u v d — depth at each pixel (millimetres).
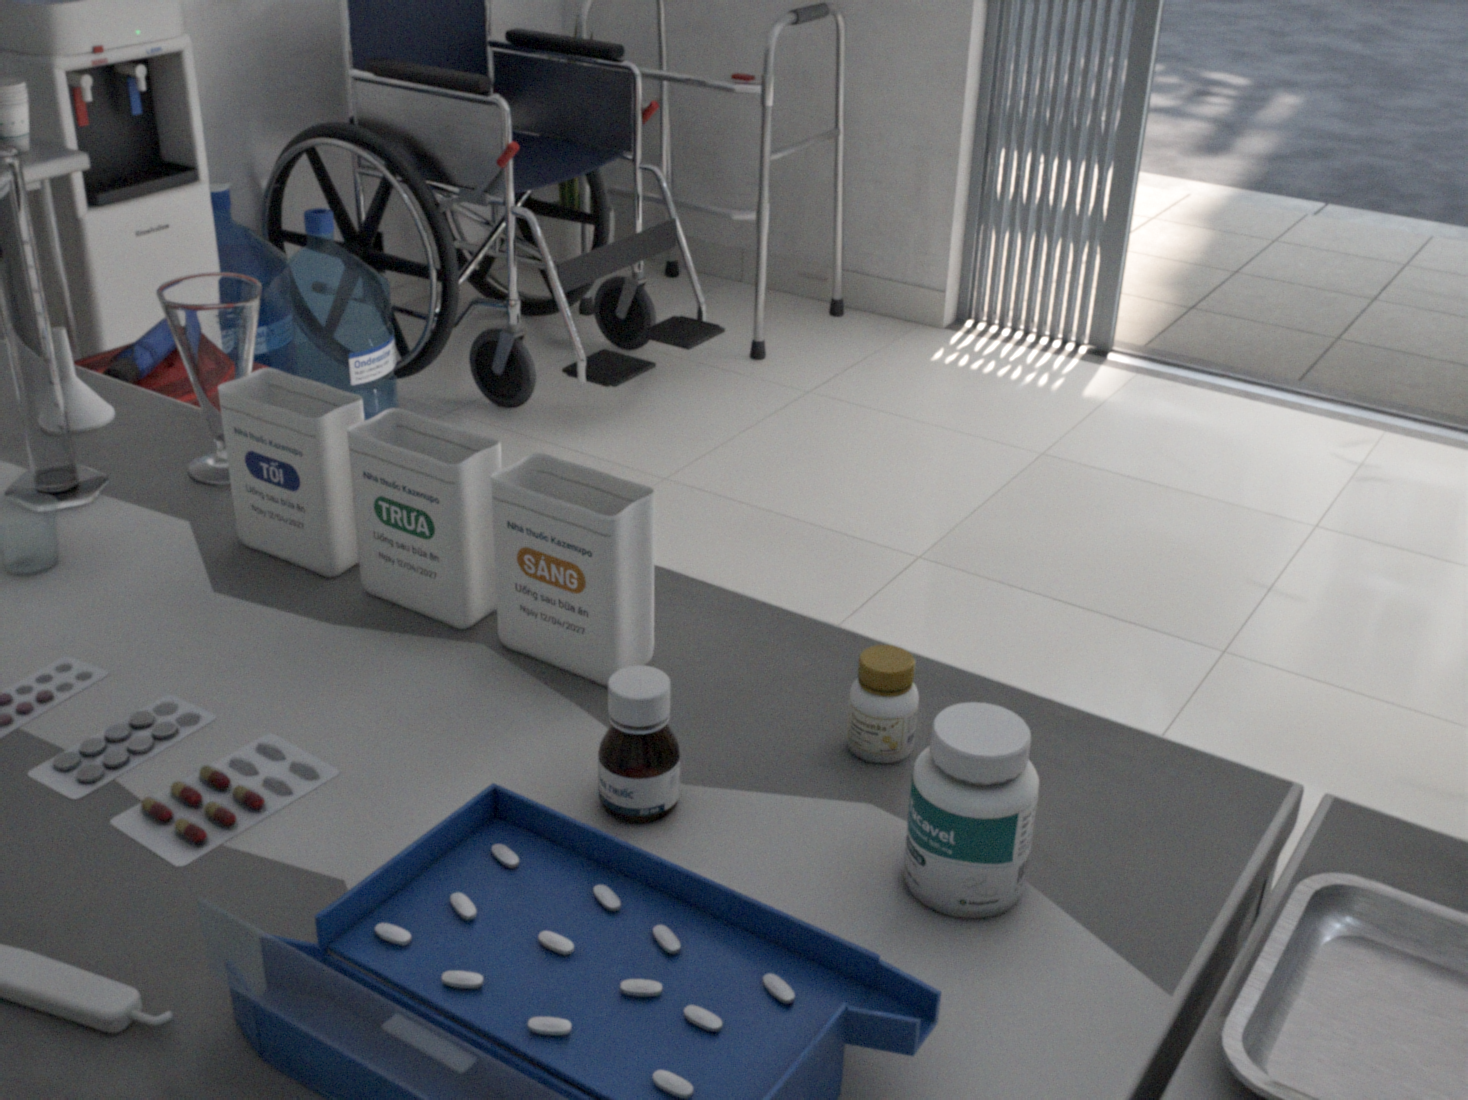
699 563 3040
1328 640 2851
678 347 3721
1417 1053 699
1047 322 4190
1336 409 3809
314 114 3848
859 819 838
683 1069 636
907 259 4216
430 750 882
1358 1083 683
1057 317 4138
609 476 935
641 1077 632
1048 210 4048
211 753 874
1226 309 4437
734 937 705
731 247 4499
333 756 875
